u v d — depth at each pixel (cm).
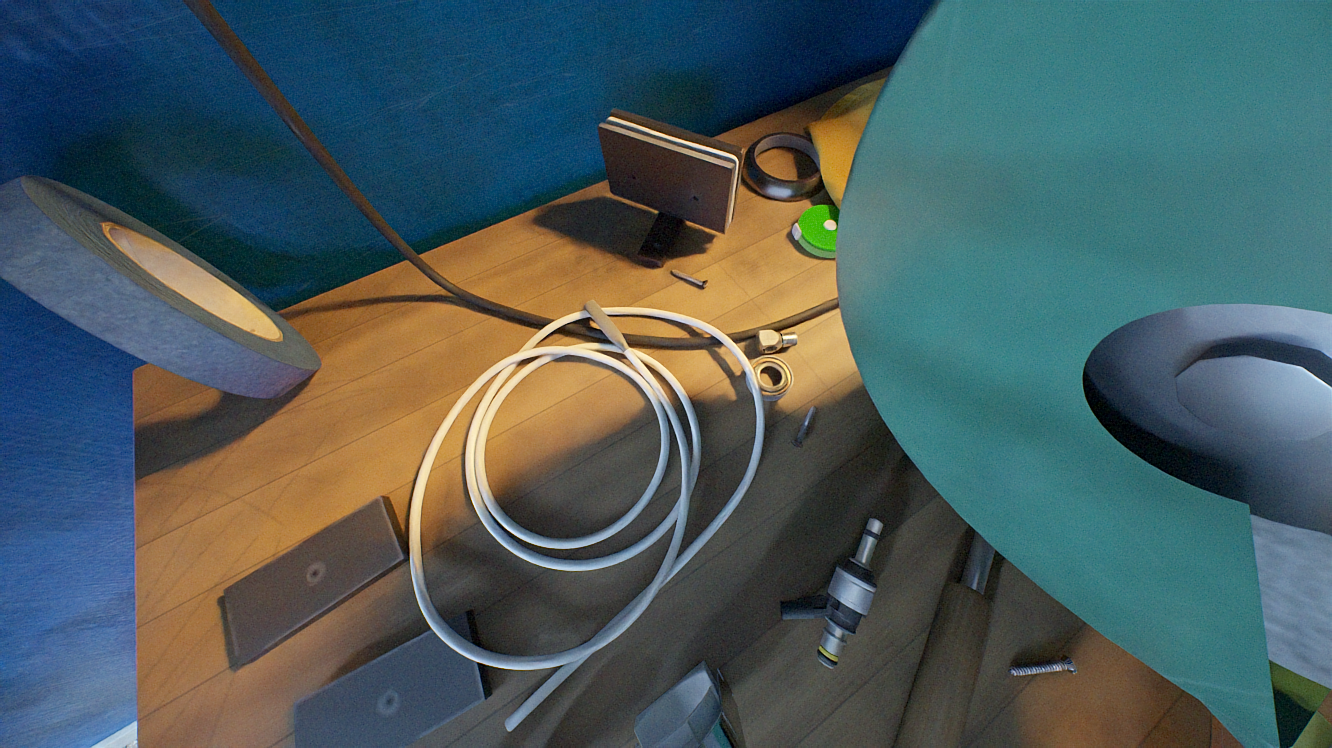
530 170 32.3
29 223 15.0
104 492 34.5
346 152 24.8
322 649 19.5
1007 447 13.4
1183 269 7.7
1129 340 10.0
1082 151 8.2
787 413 25.2
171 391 25.4
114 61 17.7
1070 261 9.3
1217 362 8.3
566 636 19.8
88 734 72.0
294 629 19.2
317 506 22.4
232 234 24.9
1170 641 11.7
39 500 31.9
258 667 19.2
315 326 27.6
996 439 13.6
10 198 15.2
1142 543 11.0
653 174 27.6
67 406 27.6
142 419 24.6
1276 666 12.1
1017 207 9.7
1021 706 18.8
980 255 11.0
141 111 19.2
